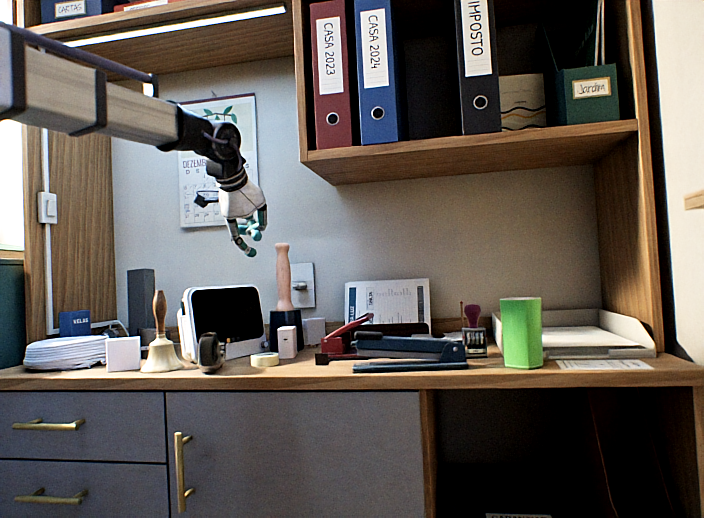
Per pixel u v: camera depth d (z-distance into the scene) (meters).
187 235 1.392
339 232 1.309
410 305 1.194
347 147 1.003
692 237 0.803
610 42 1.017
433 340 0.846
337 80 1.011
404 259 1.275
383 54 0.990
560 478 1.060
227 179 0.905
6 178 1.514
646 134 0.895
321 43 1.019
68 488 0.930
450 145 0.964
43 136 1.186
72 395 0.932
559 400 1.175
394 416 0.815
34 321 1.141
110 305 1.403
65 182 1.260
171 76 1.413
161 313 0.970
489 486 1.041
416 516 0.805
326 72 1.016
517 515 0.910
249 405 0.864
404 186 1.278
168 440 0.892
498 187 1.234
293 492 0.845
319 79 1.018
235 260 1.363
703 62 0.739
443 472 1.128
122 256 1.431
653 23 0.901
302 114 1.023
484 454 1.206
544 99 1.101
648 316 0.903
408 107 1.273
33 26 1.185
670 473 0.843
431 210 1.264
